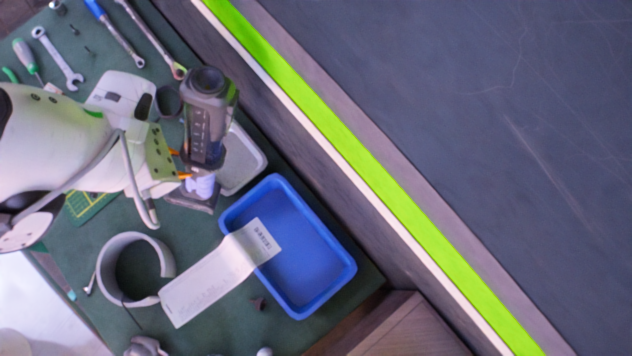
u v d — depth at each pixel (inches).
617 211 6.64
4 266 33.40
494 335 17.68
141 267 30.31
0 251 14.05
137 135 16.42
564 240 8.62
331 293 28.73
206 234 31.02
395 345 23.26
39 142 12.00
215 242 30.88
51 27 35.63
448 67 8.25
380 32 9.49
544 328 12.44
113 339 28.90
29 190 13.04
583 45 5.22
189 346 28.93
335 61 12.74
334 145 19.03
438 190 12.78
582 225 7.75
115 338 28.92
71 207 31.26
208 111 17.54
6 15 75.13
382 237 23.34
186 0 24.21
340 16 10.52
